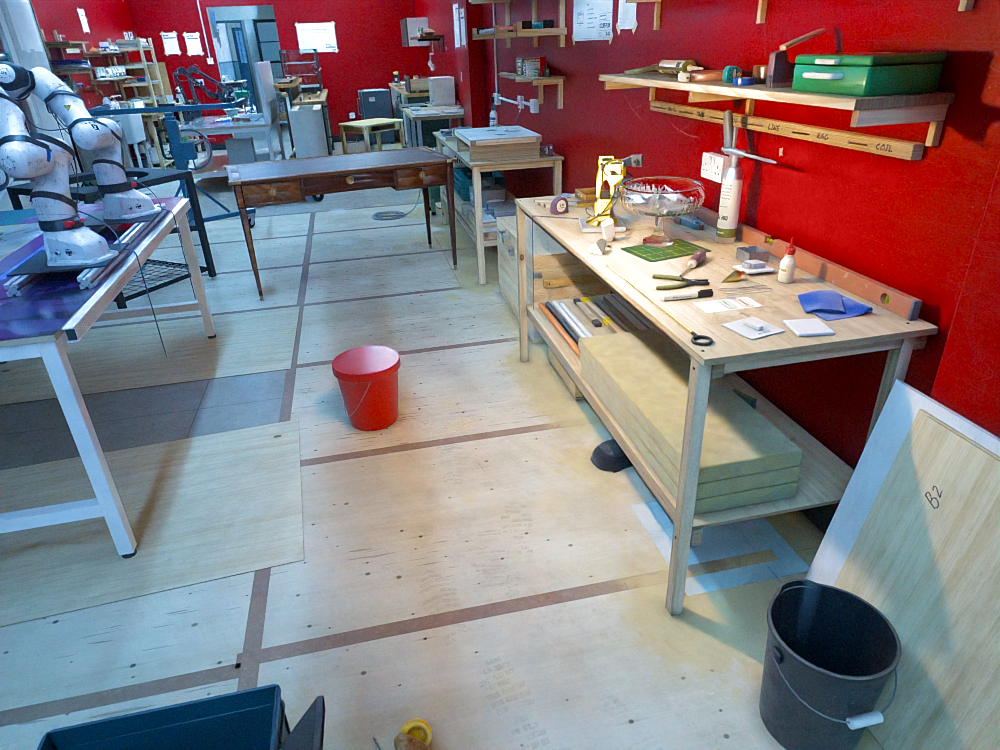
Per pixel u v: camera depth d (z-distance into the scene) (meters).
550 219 2.608
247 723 1.414
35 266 2.171
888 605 1.467
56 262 2.170
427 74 10.198
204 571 2.035
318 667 1.707
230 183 3.861
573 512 2.227
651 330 2.458
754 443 1.757
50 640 1.819
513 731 1.528
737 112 2.255
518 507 2.262
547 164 4.128
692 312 1.679
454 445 2.627
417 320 3.839
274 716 1.321
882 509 1.498
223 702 1.372
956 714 1.301
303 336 3.689
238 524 2.232
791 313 1.648
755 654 1.692
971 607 1.285
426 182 4.333
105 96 8.054
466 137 4.085
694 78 2.110
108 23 8.889
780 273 1.844
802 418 2.123
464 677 1.663
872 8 1.634
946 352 1.376
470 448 2.603
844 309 1.640
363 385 2.620
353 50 10.808
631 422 2.028
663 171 2.851
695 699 1.584
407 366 3.292
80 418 1.870
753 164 2.204
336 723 1.563
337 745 1.513
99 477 1.960
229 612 1.886
